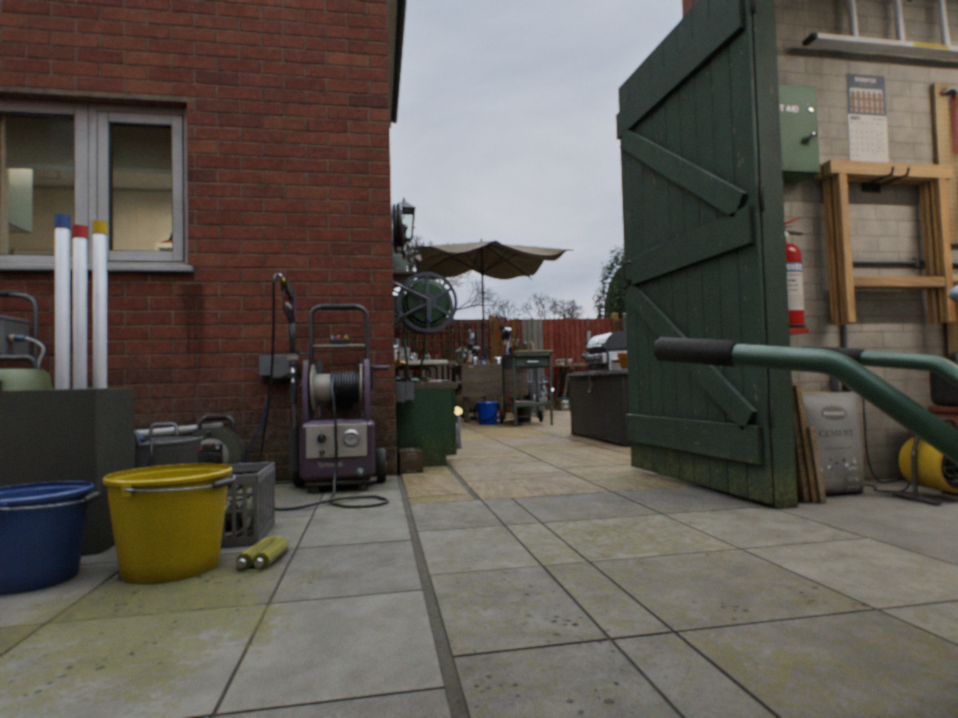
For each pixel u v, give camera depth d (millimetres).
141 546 1438
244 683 947
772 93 2158
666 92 2657
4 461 1692
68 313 1802
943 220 2612
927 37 2782
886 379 2663
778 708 835
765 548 1618
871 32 2726
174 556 1460
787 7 2649
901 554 1532
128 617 1238
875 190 2690
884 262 2663
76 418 1730
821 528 1814
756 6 2161
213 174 3021
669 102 2679
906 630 1077
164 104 3034
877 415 2646
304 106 3120
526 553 1629
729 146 2271
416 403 3430
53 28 2912
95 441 1738
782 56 2634
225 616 1227
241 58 3073
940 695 858
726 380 2296
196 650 1072
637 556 1574
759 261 2123
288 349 3054
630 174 3052
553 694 889
